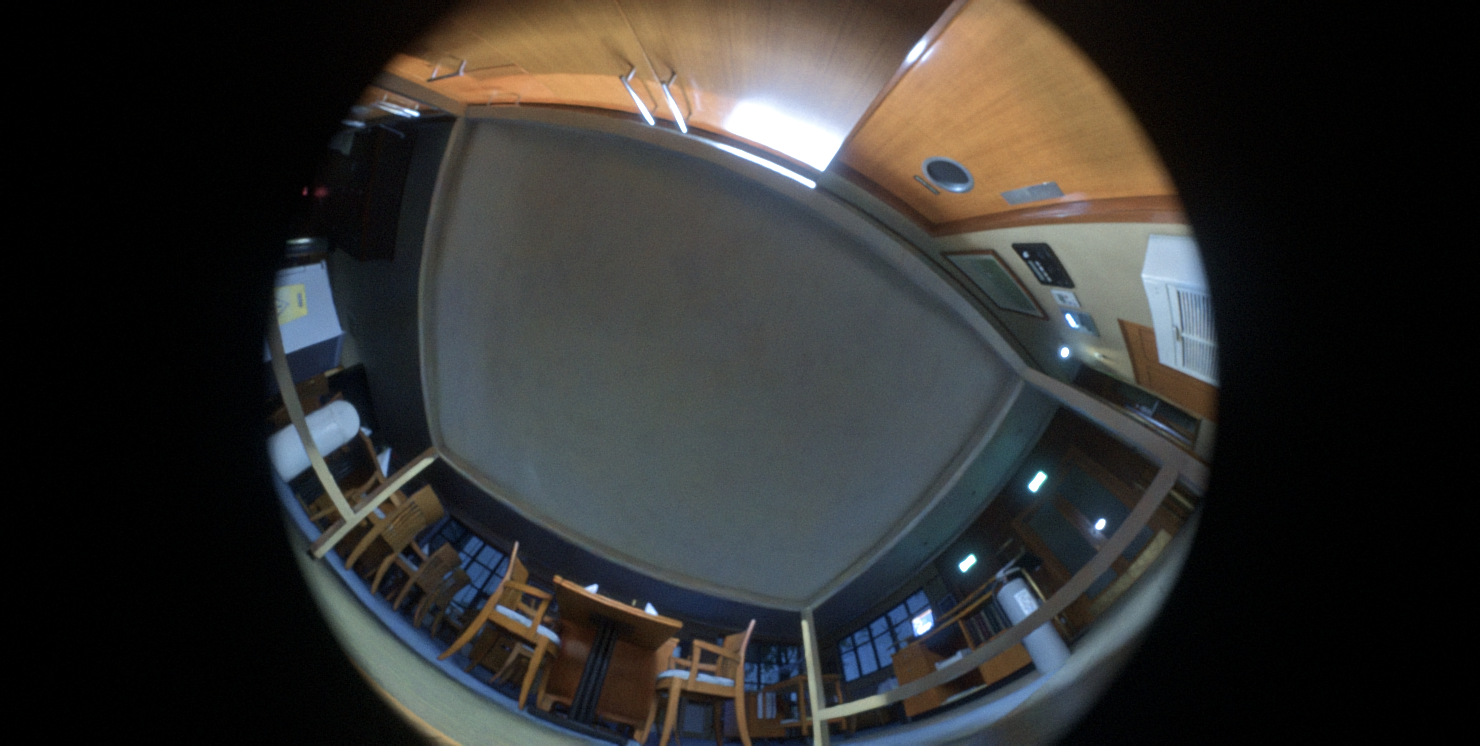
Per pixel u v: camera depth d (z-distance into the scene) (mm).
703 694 1101
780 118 382
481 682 627
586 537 834
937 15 73
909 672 1745
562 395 622
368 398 3394
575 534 820
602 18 161
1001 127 488
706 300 533
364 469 1032
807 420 628
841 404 611
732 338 561
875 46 146
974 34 226
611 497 746
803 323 545
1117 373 983
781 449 659
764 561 841
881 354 564
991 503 3730
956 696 1155
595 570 4812
